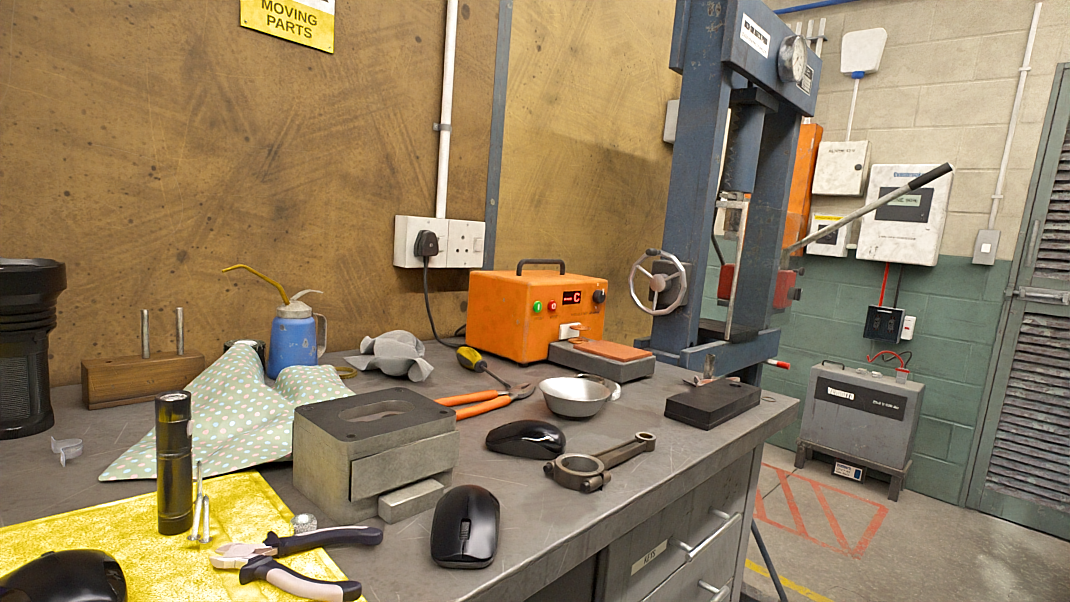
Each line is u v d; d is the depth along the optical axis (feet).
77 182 2.412
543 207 4.691
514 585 1.492
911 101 8.736
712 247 11.119
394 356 2.922
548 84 4.483
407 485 1.738
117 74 2.450
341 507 1.591
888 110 8.952
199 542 1.409
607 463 2.076
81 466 1.797
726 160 4.737
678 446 2.422
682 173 4.172
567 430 2.491
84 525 1.470
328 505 1.632
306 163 3.138
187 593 1.257
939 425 8.744
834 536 7.401
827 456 9.891
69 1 2.295
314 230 3.239
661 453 2.329
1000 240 8.108
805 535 7.360
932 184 8.281
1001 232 8.095
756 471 3.334
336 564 1.426
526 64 4.266
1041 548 7.580
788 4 9.880
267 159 2.978
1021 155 7.897
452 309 4.132
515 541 1.599
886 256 8.737
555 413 2.657
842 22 9.325
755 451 3.253
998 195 8.022
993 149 8.100
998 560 7.175
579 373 3.461
